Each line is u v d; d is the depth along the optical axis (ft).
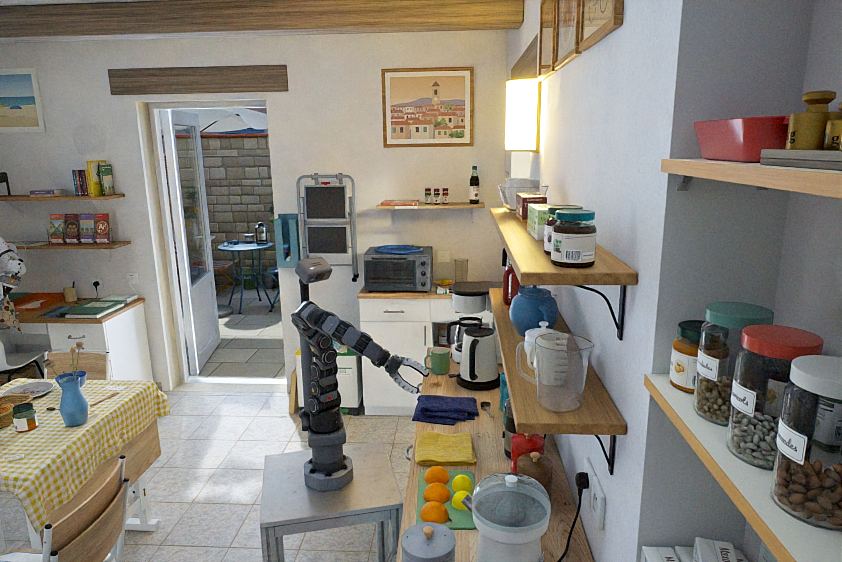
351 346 4.797
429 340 12.654
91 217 13.534
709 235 2.946
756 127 2.168
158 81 12.989
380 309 12.563
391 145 12.975
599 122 4.293
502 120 12.753
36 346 14.770
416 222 13.400
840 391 1.763
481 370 7.443
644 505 3.320
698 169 2.428
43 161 13.640
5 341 14.367
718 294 3.012
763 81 2.763
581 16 4.644
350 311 14.005
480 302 8.204
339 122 12.990
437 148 12.983
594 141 4.450
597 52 4.356
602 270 3.411
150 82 13.006
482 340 7.398
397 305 12.517
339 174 13.246
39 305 13.615
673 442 3.219
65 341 12.752
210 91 12.966
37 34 9.763
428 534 4.051
